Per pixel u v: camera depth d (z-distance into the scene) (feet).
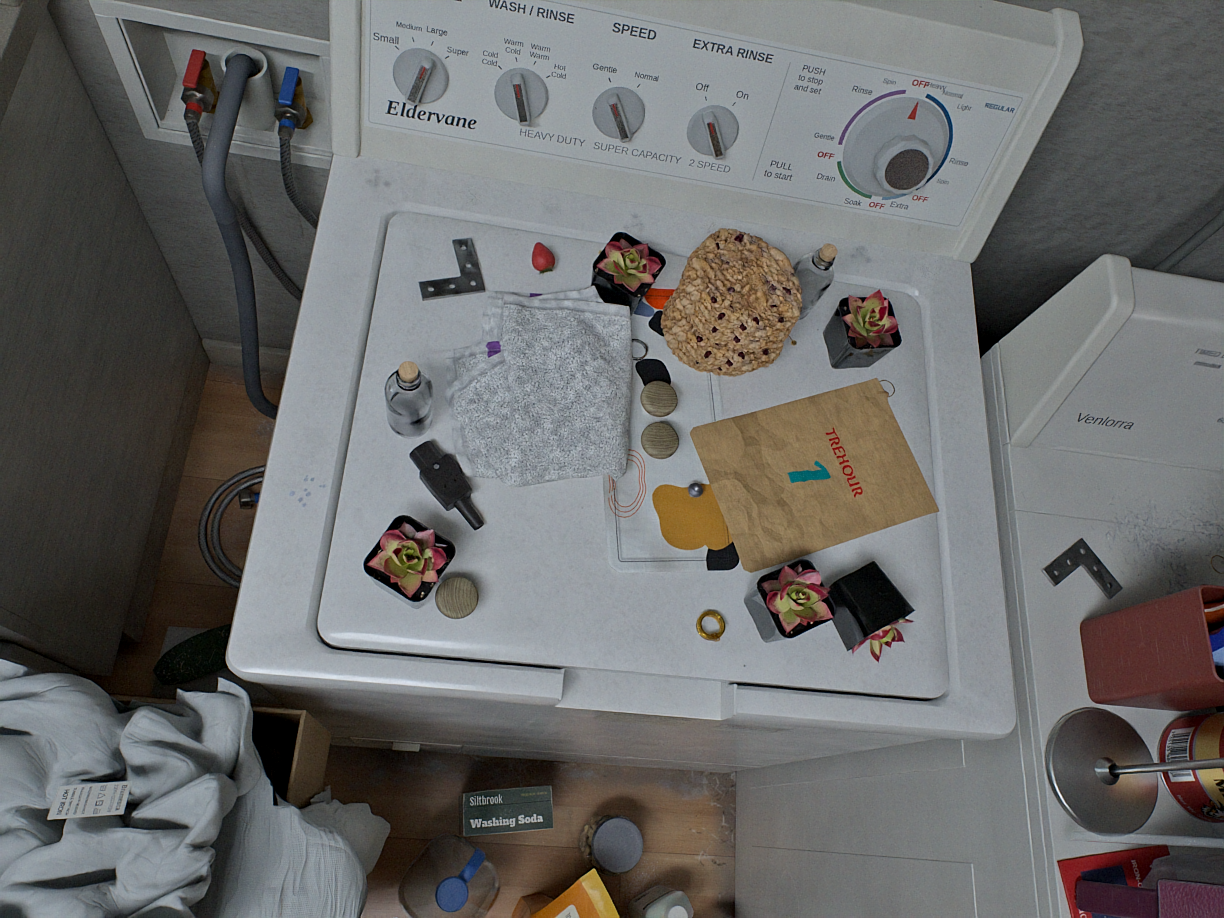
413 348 2.777
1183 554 3.037
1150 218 4.019
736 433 2.876
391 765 5.135
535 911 4.455
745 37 2.771
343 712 3.398
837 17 2.741
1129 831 2.630
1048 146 3.647
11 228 3.216
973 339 3.208
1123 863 2.610
